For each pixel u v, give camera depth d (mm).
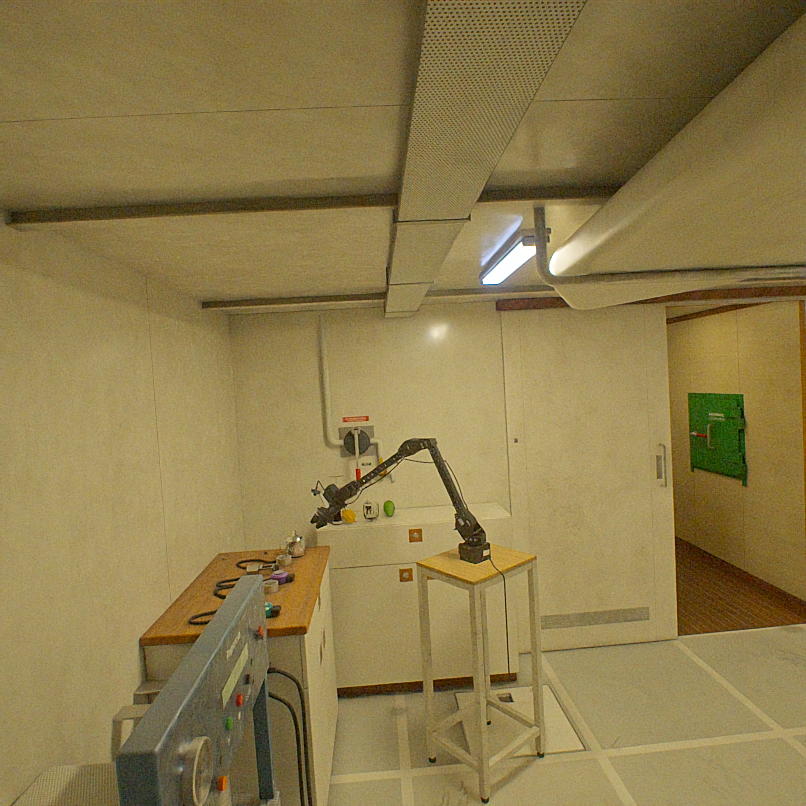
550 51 592
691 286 1572
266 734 1400
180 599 1927
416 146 817
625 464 3007
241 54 667
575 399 2979
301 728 1688
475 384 2990
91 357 1463
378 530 2630
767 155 611
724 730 2266
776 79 544
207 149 923
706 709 2416
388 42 661
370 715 2535
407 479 2988
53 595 1227
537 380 2965
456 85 652
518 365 2956
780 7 629
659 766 2085
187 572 2073
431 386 2978
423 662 2181
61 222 1144
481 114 728
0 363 1099
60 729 1216
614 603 3031
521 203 1208
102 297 1542
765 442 3563
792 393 3301
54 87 708
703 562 4247
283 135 890
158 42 632
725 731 2259
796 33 518
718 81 792
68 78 690
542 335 2958
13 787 1050
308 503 2964
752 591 3642
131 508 1644
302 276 2026
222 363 2731
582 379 2978
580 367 2975
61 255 1344
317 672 1900
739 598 3548
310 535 2971
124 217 1150
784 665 2722
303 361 2937
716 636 3069
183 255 1615
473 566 2079
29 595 1144
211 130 857
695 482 4403
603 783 2018
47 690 1180
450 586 2658
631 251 1062
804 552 3273
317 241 1553
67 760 1232
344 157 992
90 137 852
